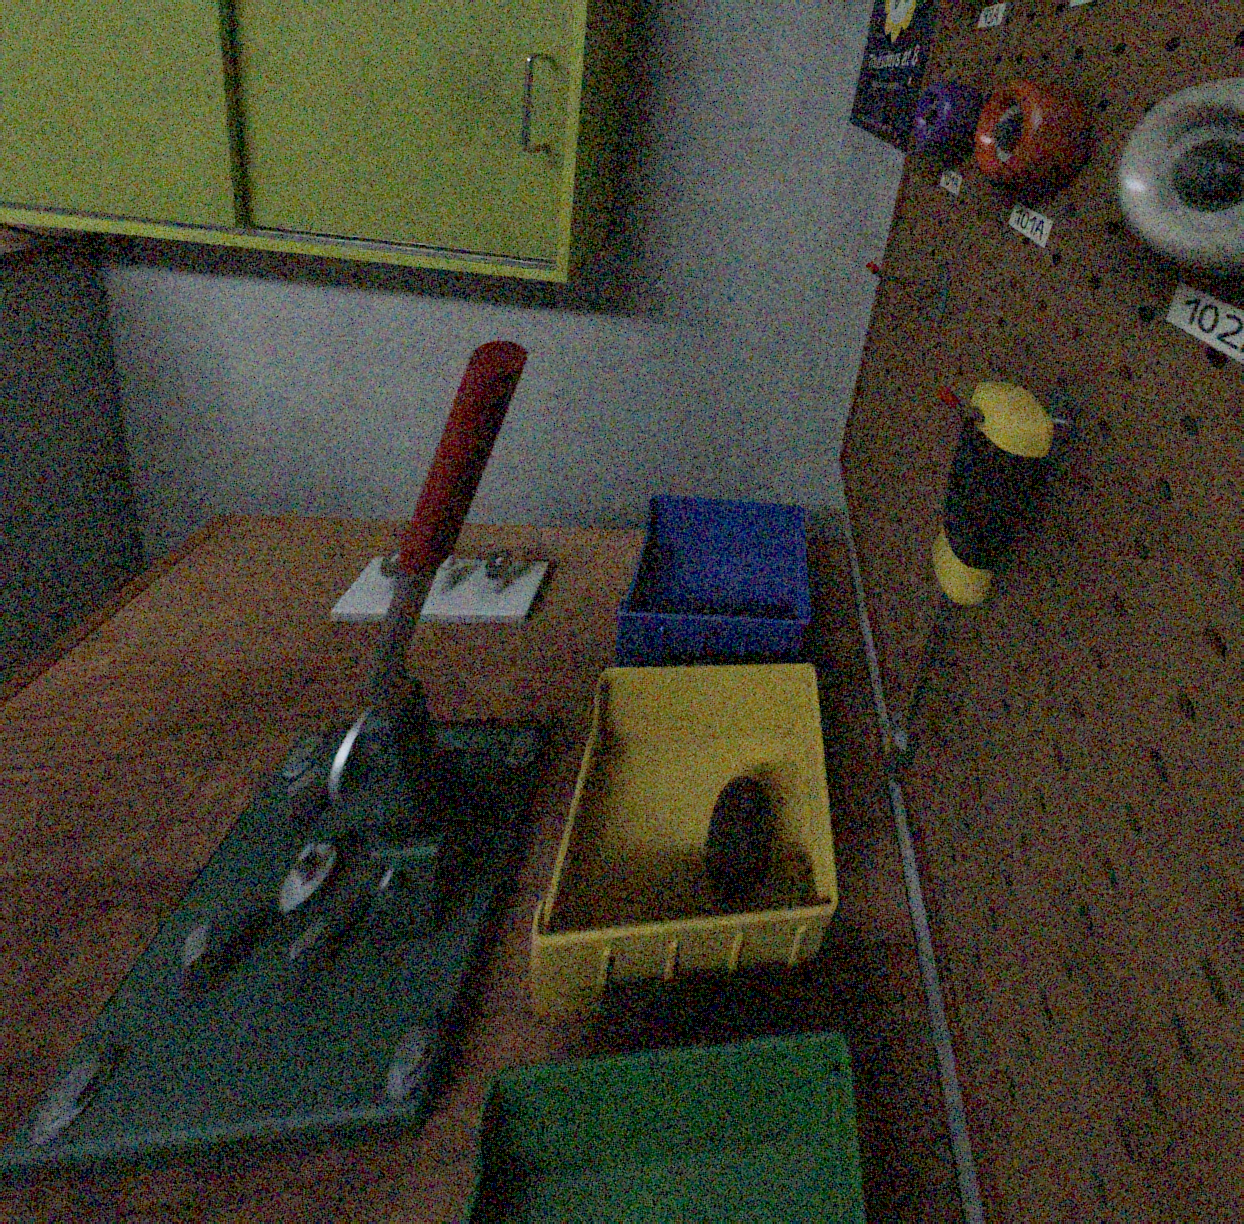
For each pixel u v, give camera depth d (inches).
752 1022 9.39
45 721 11.53
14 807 10.30
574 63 24.54
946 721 9.43
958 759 8.86
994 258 10.29
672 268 35.86
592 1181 7.77
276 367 34.33
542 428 37.72
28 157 23.20
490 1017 8.99
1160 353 6.04
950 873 8.58
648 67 32.41
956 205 12.54
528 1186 7.65
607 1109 7.66
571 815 10.61
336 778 8.37
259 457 35.74
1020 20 10.73
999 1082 6.79
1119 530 6.23
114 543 34.60
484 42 24.86
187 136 23.74
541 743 12.15
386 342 34.79
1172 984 4.83
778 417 39.84
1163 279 6.16
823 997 9.78
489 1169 7.46
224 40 23.12
